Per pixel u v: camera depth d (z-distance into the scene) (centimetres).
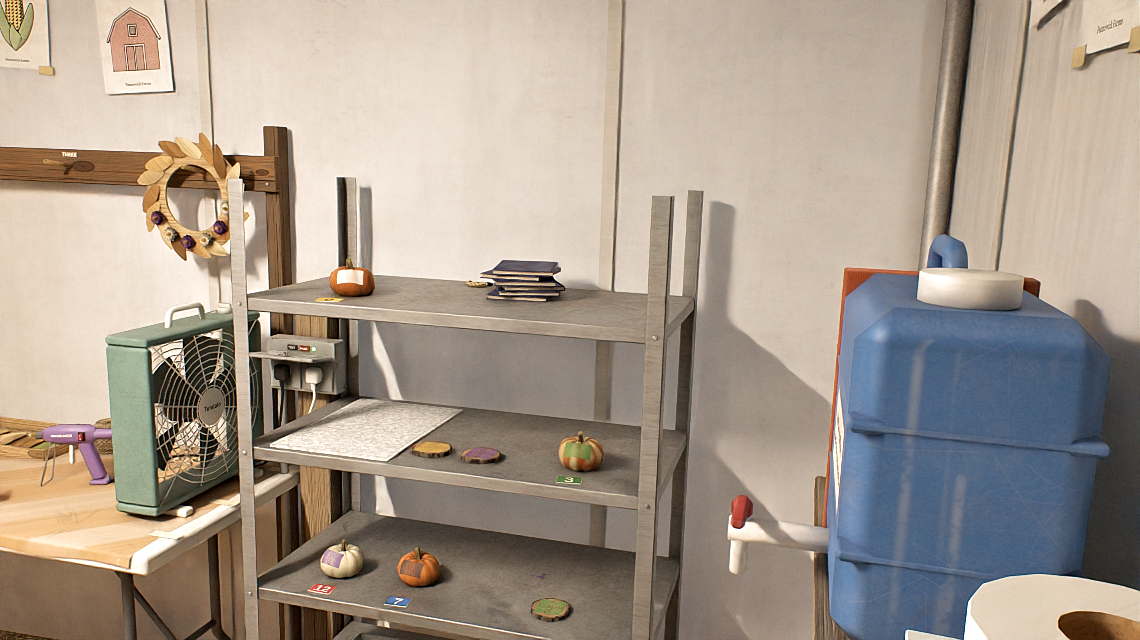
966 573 68.4
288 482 222.4
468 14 207.0
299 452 181.0
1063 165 103.5
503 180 211.7
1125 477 75.6
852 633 73.5
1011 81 136.0
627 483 168.9
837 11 185.2
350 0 214.0
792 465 203.9
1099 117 90.8
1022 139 125.6
